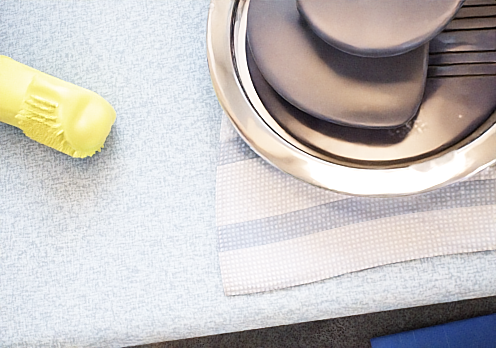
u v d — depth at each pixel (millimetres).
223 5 217
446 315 1027
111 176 239
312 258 216
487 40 202
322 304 216
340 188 196
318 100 197
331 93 197
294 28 201
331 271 213
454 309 1026
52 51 256
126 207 235
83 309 231
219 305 221
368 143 204
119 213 235
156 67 245
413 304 216
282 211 222
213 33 216
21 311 235
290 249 218
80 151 224
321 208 219
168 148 237
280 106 213
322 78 198
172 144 237
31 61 257
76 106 214
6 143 251
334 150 206
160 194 234
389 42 173
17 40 260
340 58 197
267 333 1079
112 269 232
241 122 207
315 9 178
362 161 204
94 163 242
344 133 207
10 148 251
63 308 232
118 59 249
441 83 203
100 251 234
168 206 232
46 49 257
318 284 215
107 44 251
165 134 238
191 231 228
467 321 1007
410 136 202
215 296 222
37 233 241
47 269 237
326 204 219
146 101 243
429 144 200
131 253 231
